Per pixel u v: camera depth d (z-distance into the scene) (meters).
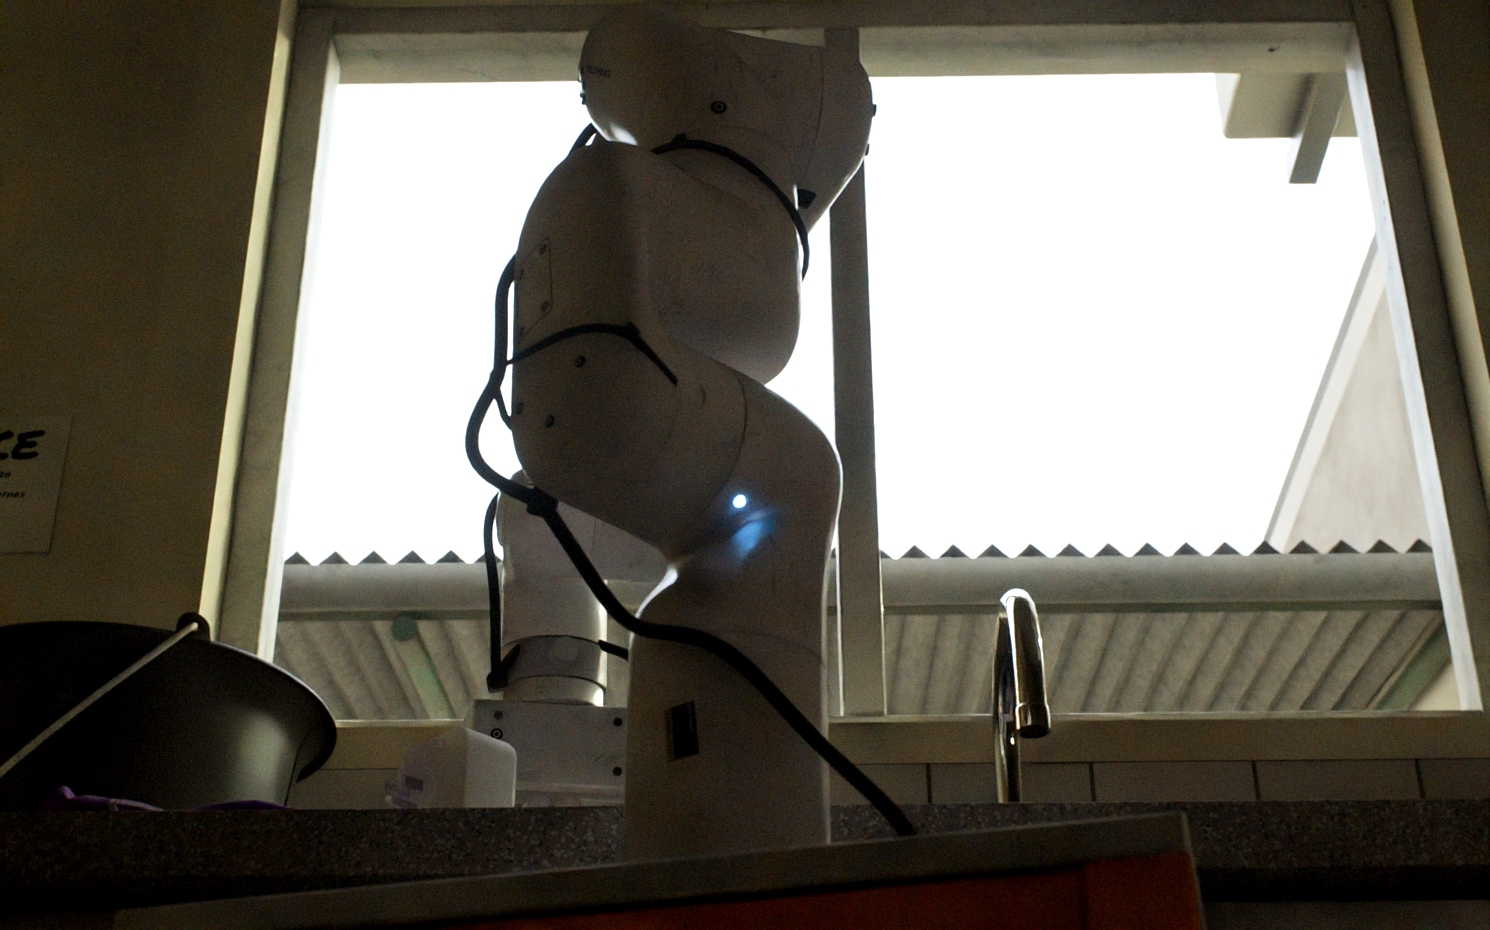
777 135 1.225
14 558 2.085
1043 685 1.698
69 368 2.192
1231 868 1.252
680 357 1.077
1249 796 1.943
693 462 1.071
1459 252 2.249
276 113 2.399
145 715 1.597
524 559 1.539
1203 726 1.981
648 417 1.052
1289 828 1.262
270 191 2.366
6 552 2.086
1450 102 2.334
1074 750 1.971
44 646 1.601
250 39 2.403
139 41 2.404
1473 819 1.263
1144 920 0.809
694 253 1.128
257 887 1.271
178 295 2.234
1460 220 2.257
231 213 2.285
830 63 1.328
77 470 2.133
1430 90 2.342
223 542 2.147
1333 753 1.966
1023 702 1.689
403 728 1.992
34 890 1.274
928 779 1.957
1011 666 1.867
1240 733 1.977
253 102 2.359
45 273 2.251
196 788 1.601
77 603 2.061
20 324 2.219
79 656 1.600
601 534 1.538
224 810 1.277
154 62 2.389
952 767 1.961
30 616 2.054
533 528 1.526
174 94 2.366
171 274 2.247
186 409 2.166
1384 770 1.953
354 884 1.268
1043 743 1.975
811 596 1.077
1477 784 1.945
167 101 2.361
